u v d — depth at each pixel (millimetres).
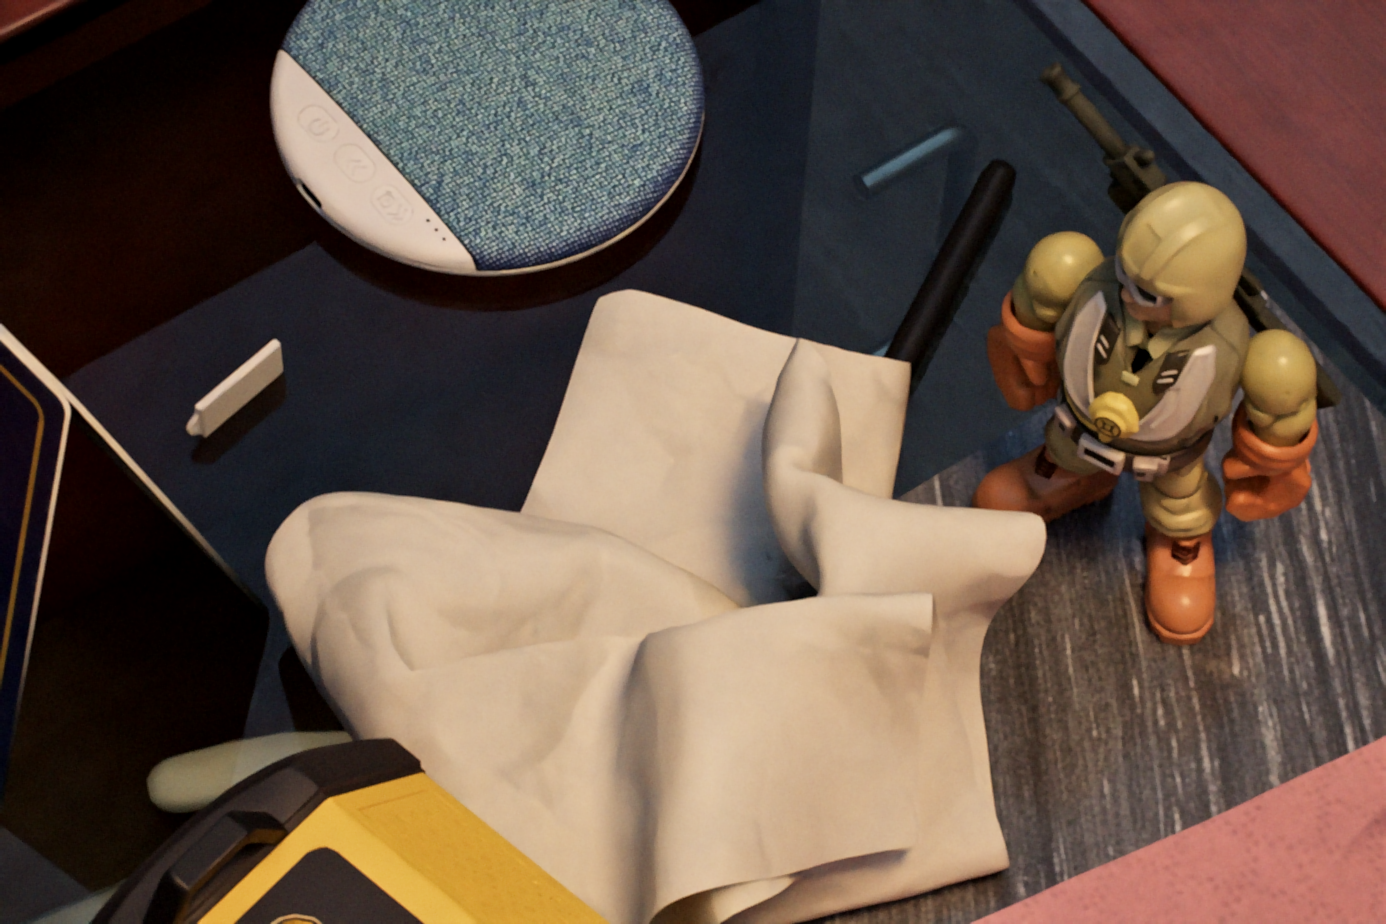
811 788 784
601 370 884
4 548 779
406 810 712
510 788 799
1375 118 951
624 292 891
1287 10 970
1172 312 784
